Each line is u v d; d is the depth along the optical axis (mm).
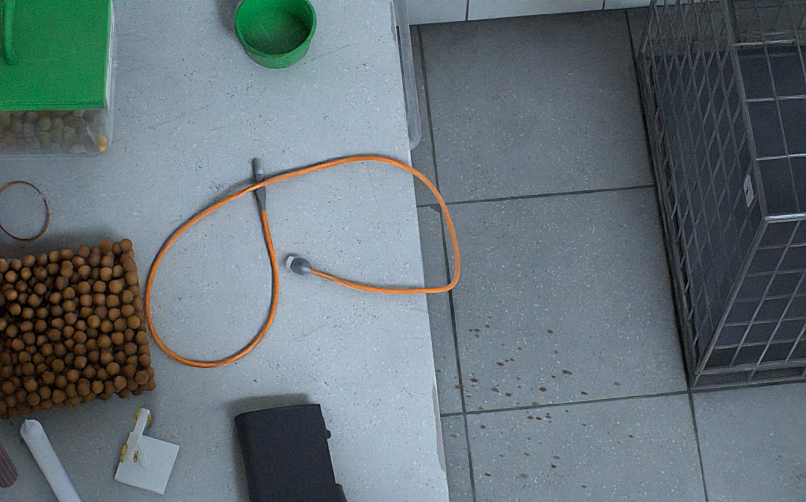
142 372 1599
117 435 1617
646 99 2748
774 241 2658
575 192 2699
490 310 2629
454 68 2775
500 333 2616
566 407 2575
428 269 2652
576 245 2667
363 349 1648
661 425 2565
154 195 1704
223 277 1674
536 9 2791
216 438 1616
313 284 1672
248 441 1587
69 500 1519
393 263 1680
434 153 2721
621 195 2697
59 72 1605
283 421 1597
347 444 1615
